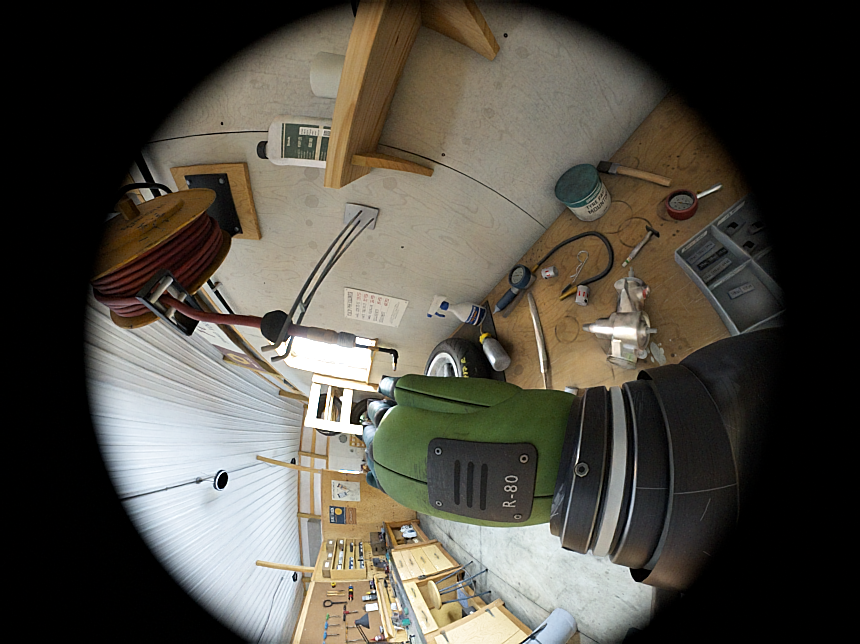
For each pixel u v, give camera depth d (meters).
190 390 0.775
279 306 0.670
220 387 1.299
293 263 0.486
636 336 0.151
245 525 1.001
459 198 0.371
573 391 0.291
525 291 0.506
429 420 0.068
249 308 0.637
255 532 1.137
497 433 0.051
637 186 0.141
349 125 0.108
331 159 0.145
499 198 0.362
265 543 1.228
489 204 0.381
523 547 0.751
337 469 4.672
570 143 0.184
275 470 2.597
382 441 0.073
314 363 1.520
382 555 1.689
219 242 0.200
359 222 0.400
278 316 0.174
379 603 0.640
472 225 0.444
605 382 0.243
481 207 0.391
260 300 0.607
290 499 2.980
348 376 1.627
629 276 0.190
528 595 0.427
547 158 0.236
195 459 0.641
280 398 3.381
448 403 0.070
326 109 0.129
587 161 0.207
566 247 0.359
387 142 0.228
